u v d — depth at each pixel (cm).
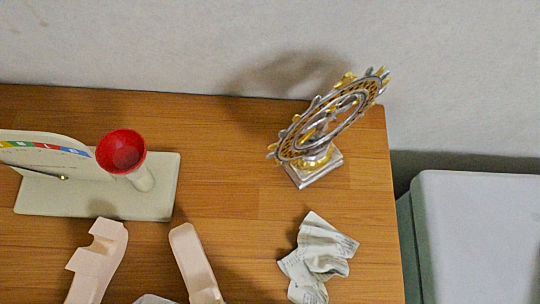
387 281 40.7
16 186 43.1
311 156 42.0
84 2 36.0
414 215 54.9
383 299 39.9
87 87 49.5
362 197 44.5
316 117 34.4
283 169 45.5
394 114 52.9
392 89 47.4
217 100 49.1
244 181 44.6
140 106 48.2
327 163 44.0
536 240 49.8
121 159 36.0
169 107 48.3
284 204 43.7
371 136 47.9
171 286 39.5
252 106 49.0
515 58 41.0
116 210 41.3
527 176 53.9
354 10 35.8
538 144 59.6
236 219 42.7
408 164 68.8
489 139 58.7
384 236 42.7
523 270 48.1
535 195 52.5
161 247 41.0
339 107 35.9
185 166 45.1
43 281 39.0
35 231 41.1
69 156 36.4
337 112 36.9
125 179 42.8
